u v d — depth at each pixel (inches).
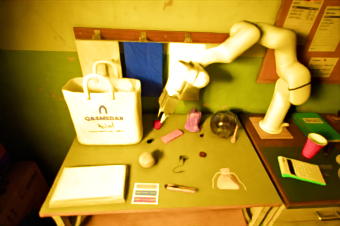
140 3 34.70
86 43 36.10
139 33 37.01
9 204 43.72
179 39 38.19
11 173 49.31
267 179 34.86
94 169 33.25
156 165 35.98
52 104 45.26
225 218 40.81
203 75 31.93
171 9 35.60
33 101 44.46
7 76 40.65
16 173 49.40
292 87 34.94
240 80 45.16
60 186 30.43
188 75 31.48
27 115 46.50
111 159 36.51
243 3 35.88
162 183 33.07
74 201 28.97
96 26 36.35
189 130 43.37
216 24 37.66
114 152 37.90
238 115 50.56
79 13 34.92
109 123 36.18
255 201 31.39
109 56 37.76
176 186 32.26
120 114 35.09
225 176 34.50
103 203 29.65
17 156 53.94
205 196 31.61
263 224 39.53
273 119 43.02
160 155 37.93
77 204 29.19
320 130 45.29
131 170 34.81
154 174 34.41
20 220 47.14
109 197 29.65
